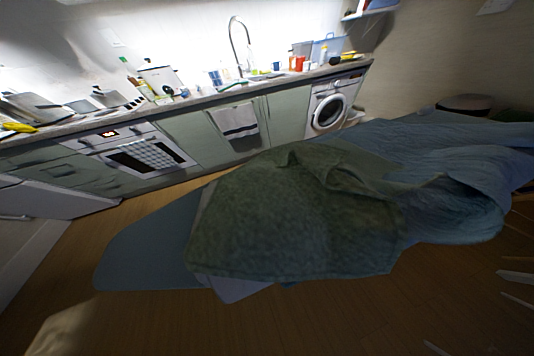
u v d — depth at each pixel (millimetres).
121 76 926
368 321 606
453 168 217
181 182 1504
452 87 1049
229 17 871
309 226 165
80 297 828
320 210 188
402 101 1370
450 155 248
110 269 207
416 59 1147
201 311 706
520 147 270
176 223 251
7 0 606
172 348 627
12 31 668
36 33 694
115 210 1328
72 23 705
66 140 766
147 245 227
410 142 316
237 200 180
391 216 137
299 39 1095
